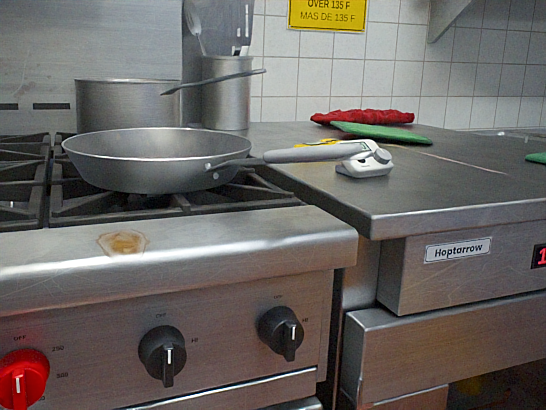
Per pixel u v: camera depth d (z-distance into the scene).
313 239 0.460
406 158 0.809
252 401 0.515
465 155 0.849
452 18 1.348
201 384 0.488
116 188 0.553
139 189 0.545
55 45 1.033
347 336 0.551
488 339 0.588
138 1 1.073
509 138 1.423
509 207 0.554
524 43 1.582
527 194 0.590
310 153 0.412
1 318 0.406
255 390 0.513
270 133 1.070
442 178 0.666
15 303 0.373
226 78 0.761
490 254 0.567
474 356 0.586
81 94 0.850
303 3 1.280
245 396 0.510
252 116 1.300
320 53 1.332
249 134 1.047
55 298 0.383
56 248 0.412
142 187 0.543
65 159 0.766
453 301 0.561
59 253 0.402
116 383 0.455
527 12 1.560
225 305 0.479
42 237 0.437
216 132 0.742
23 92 1.030
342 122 1.086
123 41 1.079
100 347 0.442
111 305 0.438
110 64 1.080
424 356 0.556
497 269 0.576
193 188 0.559
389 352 0.535
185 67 1.204
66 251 0.406
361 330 0.523
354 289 0.558
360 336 0.526
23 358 0.406
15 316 0.410
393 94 1.444
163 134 0.764
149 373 0.436
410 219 0.507
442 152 0.875
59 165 0.721
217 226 0.477
